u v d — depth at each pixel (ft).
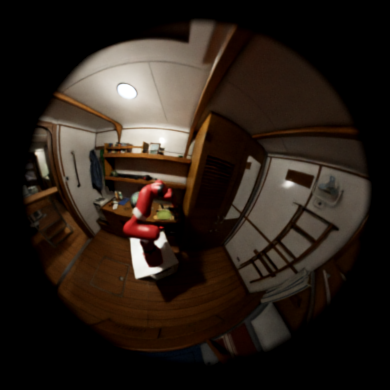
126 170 2.692
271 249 1.495
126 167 2.632
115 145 1.714
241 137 1.625
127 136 1.987
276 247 1.345
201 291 1.548
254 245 2.306
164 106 1.107
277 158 1.765
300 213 0.897
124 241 2.621
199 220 2.595
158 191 1.550
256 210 2.762
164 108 1.195
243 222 3.374
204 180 1.981
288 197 1.396
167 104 1.039
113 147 1.620
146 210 1.178
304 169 0.796
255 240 2.360
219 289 1.629
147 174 3.141
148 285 1.258
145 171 3.050
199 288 1.687
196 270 2.614
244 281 1.727
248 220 3.078
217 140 1.579
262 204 2.497
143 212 1.118
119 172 2.581
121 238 2.659
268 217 2.090
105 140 1.517
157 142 2.630
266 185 2.379
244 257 2.519
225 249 4.073
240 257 2.744
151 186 1.572
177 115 1.602
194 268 2.713
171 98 0.835
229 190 2.329
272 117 0.593
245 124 1.305
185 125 2.307
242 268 2.283
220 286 1.779
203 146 1.593
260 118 0.821
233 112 1.041
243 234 3.153
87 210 1.362
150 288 1.171
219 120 1.322
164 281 1.700
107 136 1.479
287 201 1.420
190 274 2.349
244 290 1.347
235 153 1.825
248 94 0.416
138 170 2.916
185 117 1.712
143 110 1.097
